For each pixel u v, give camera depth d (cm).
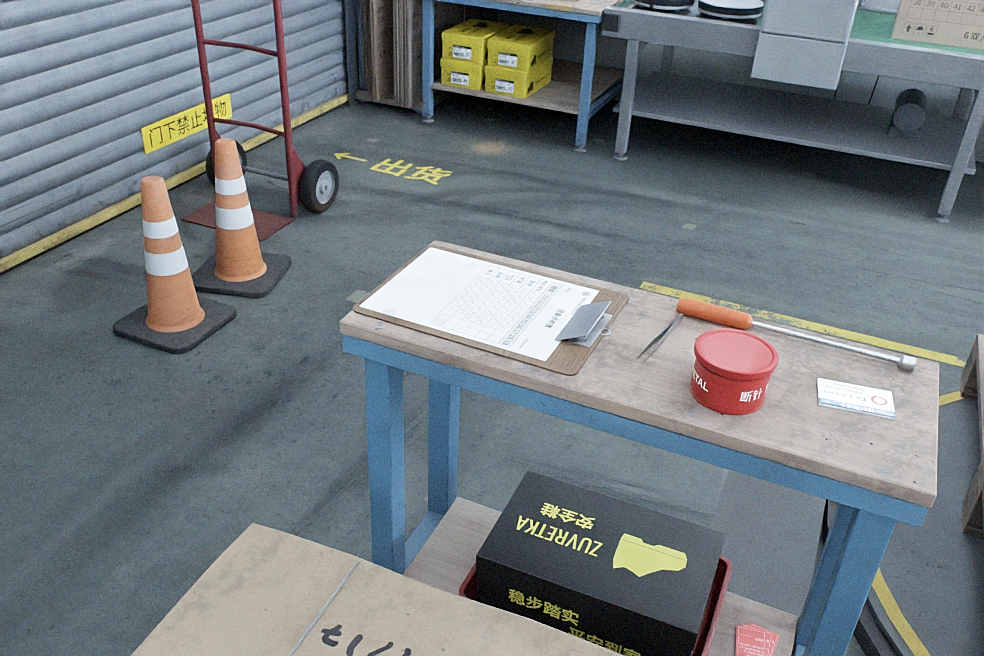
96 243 302.4
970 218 348.7
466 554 145.8
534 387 106.0
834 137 358.9
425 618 93.2
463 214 333.9
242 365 243.7
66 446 212.1
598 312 115.1
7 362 240.8
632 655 126.3
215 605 93.6
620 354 110.4
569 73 434.5
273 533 102.8
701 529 135.6
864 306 285.2
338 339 256.8
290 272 290.1
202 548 186.0
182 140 341.2
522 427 225.0
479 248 310.2
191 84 337.8
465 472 209.5
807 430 98.6
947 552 183.8
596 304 117.9
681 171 379.9
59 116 287.8
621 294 122.8
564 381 104.9
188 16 327.6
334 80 426.6
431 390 142.9
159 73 321.2
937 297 292.2
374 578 97.6
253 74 370.1
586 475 210.3
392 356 113.9
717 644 132.4
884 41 334.3
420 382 240.1
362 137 400.8
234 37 354.9
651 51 443.3
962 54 316.7
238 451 212.9
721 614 137.2
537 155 389.8
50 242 293.8
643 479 209.8
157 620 169.9
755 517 196.7
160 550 185.1
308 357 248.3
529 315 117.0
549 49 412.6
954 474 205.2
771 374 107.8
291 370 242.6
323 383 238.0
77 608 171.6
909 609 170.5
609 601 122.9
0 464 205.8
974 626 167.5
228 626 91.4
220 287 275.6
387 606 94.4
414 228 321.9
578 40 456.4
